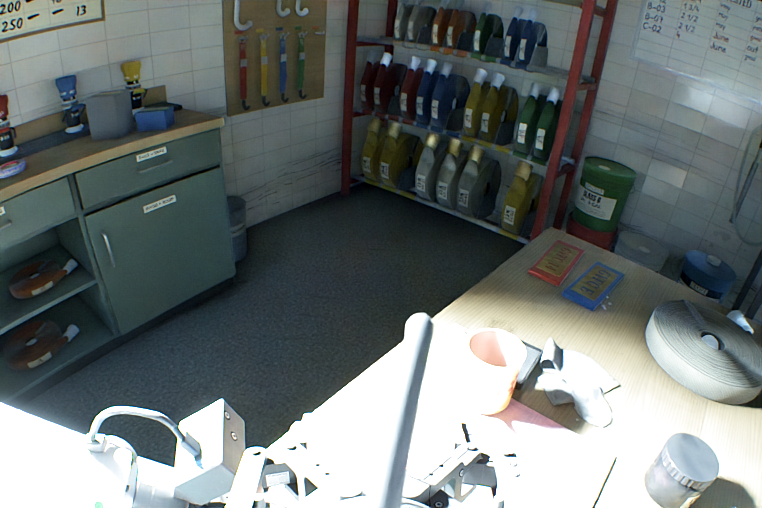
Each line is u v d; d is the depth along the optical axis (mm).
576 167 2554
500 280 1011
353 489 197
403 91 2583
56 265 1586
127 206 1557
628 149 2377
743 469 659
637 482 629
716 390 763
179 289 1955
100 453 314
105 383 1690
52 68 1393
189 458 316
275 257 2529
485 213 2884
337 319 2156
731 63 1792
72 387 1647
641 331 925
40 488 268
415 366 82
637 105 2217
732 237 2243
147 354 1846
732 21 1675
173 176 1687
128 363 1791
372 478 219
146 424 1571
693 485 548
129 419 1575
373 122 2853
